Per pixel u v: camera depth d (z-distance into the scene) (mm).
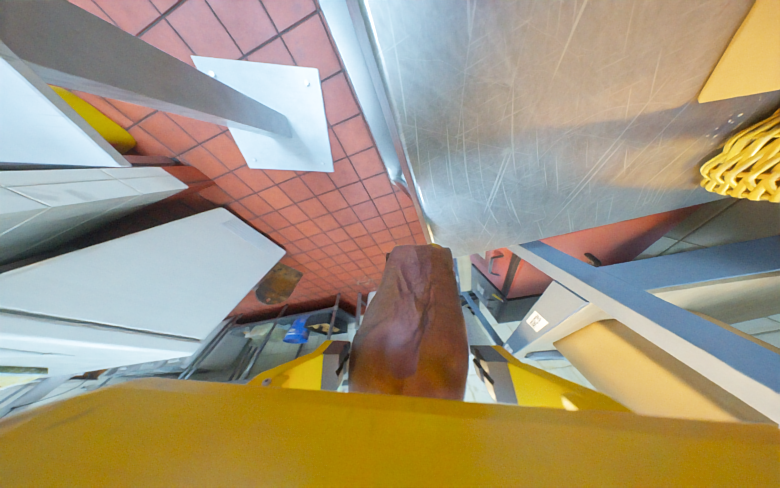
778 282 171
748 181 105
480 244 178
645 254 430
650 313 144
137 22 476
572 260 212
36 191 399
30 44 163
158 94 261
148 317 518
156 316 533
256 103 482
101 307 453
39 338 370
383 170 838
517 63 77
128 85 229
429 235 166
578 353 323
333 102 631
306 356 69
